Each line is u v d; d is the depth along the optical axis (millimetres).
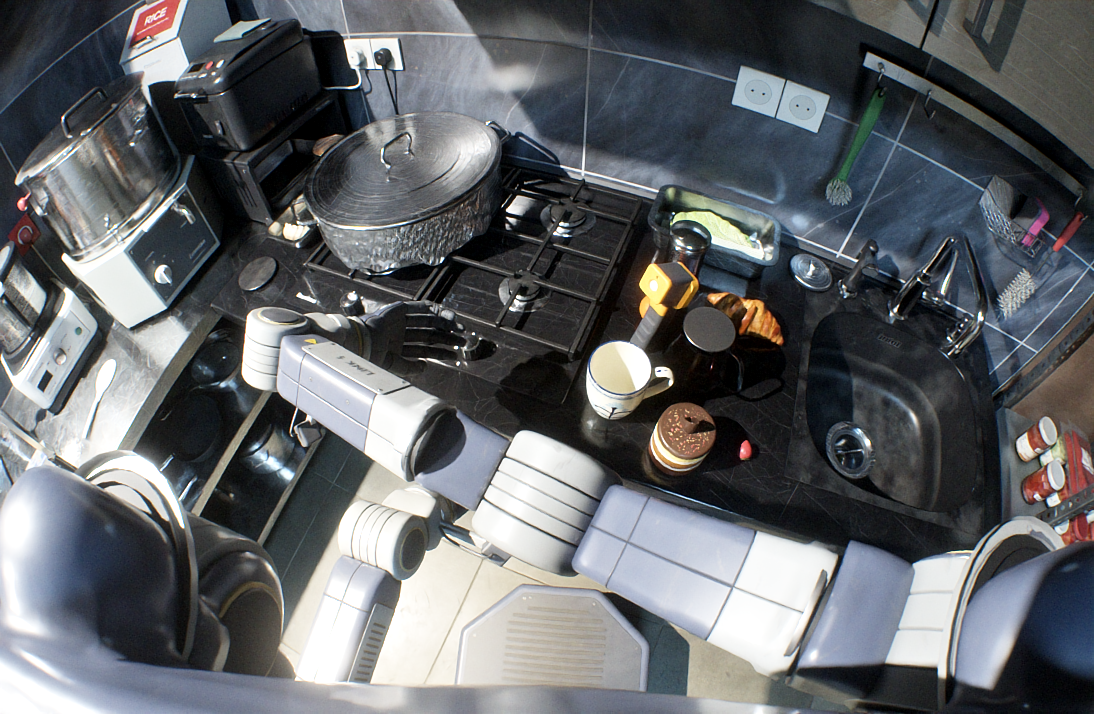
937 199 702
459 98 989
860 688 159
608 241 935
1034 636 84
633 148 945
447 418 362
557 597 1151
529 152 1055
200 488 987
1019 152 519
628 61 785
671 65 759
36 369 624
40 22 403
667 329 830
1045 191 530
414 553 409
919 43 313
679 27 690
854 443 949
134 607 105
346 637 337
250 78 749
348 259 827
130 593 106
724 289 882
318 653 328
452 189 793
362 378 367
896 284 902
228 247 979
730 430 725
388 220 752
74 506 104
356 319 490
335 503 1517
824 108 686
